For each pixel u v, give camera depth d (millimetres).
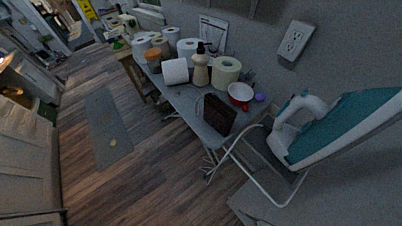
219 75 418
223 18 507
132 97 1731
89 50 2922
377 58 203
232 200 810
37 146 984
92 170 1147
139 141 1341
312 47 307
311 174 337
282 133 309
